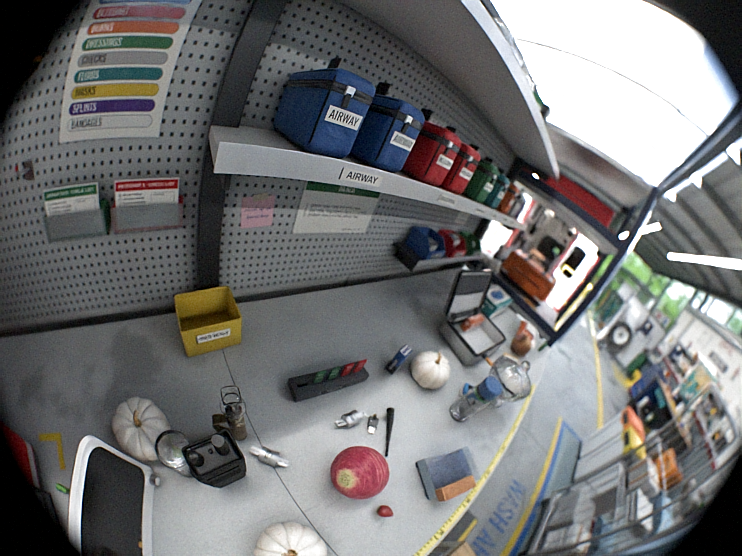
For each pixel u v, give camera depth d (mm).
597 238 847
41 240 135
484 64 328
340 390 488
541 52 1655
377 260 889
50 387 118
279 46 272
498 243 4869
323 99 233
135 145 226
